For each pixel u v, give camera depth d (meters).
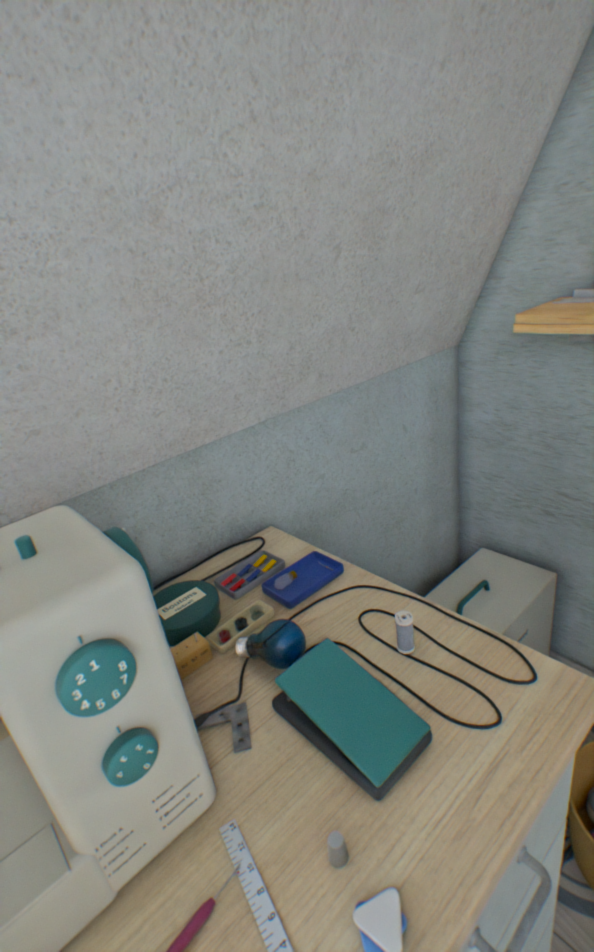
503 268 1.132
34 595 0.338
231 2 0.475
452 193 0.886
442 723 0.527
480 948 0.462
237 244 0.644
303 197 0.669
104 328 0.589
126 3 0.423
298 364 0.885
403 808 0.455
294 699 0.519
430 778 0.476
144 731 0.386
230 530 0.925
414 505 1.325
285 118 0.583
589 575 1.263
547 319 0.899
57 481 0.679
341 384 1.023
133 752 0.376
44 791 0.357
